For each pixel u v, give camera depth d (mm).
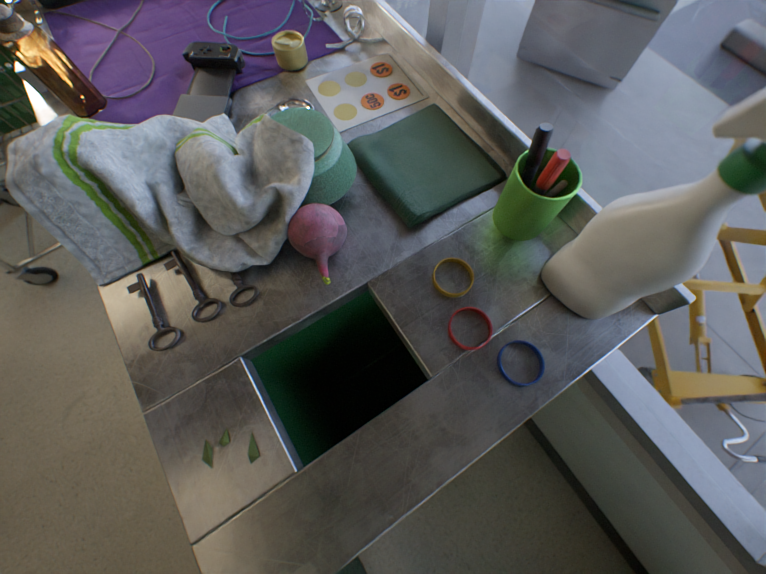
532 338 411
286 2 657
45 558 1013
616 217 302
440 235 464
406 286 433
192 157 407
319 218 387
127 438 1143
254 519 333
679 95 1862
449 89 539
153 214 411
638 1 1467
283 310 417
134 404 1184
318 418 858
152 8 639
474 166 502
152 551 1026
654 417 691
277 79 575
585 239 340
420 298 427
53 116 530
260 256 426
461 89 515
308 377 905
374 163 488
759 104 193
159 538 1039
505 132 484
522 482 1121
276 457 355
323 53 602
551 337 412
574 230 469
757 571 610
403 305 423
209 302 418
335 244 406
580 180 382
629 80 1900
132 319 408
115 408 1178
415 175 495
